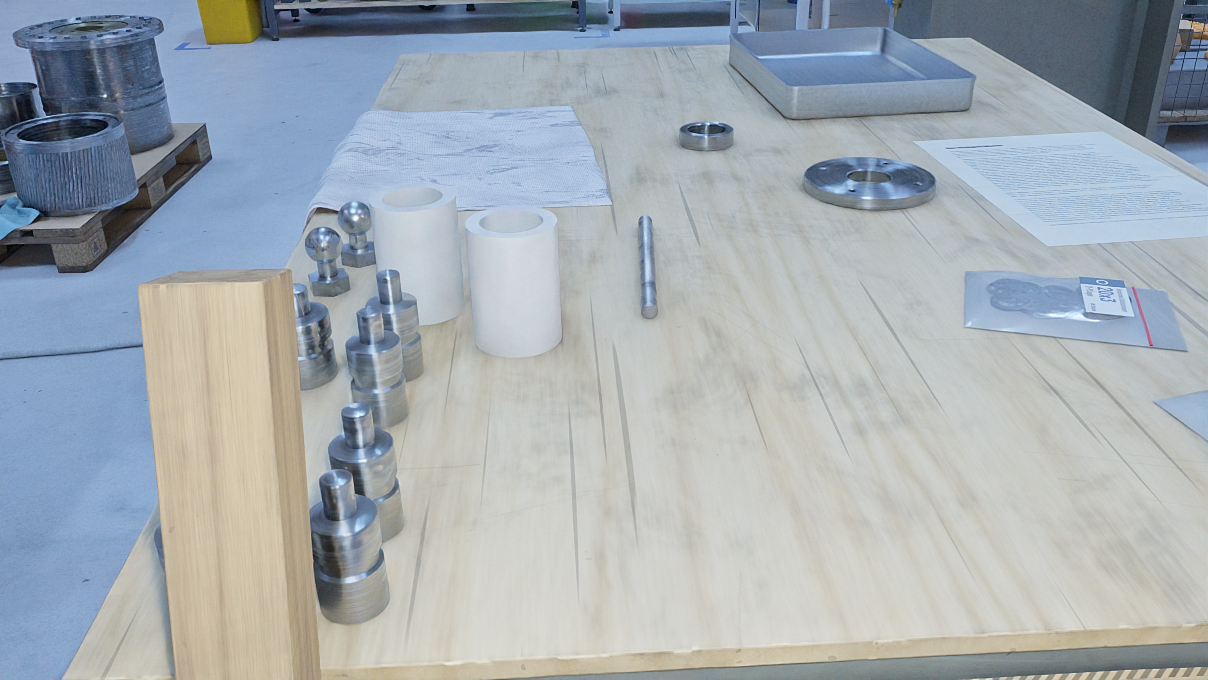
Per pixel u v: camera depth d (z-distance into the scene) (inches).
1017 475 22.93
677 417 25.30
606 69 57.12
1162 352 27.73
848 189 38.01
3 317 122.02
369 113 48.72
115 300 125.62
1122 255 33.45
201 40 260.46
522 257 26.88
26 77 228.70
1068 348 28.02
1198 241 34.35
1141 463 23.24
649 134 46.17
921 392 26.13
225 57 242.81
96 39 147.89
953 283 31.81
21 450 96.86
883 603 19.41
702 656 18.54
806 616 19.15
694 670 18.94
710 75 55.49
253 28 257.73
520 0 257.41
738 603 19.48
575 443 24.37
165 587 20.17
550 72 56.74
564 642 18.67
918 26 112.44
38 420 101.52
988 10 114.26
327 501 18.35
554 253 27.59
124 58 152.46
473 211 38.05
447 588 20.00
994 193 38.69
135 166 152.29
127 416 101.88
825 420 25.06
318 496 22.71
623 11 284.52
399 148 45.01
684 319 29.98
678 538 21.21
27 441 98.21
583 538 21.26
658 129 46.83
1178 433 24.28
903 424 24.84
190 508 15.79
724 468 23.36
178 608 16.06
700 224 36.50
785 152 43.54
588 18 276.63
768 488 22.67
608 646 18.56
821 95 47.19
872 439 24.29
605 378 27.04
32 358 112.88
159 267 134.26
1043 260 33.21
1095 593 19.55
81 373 109.72
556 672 18.53
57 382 108.11
